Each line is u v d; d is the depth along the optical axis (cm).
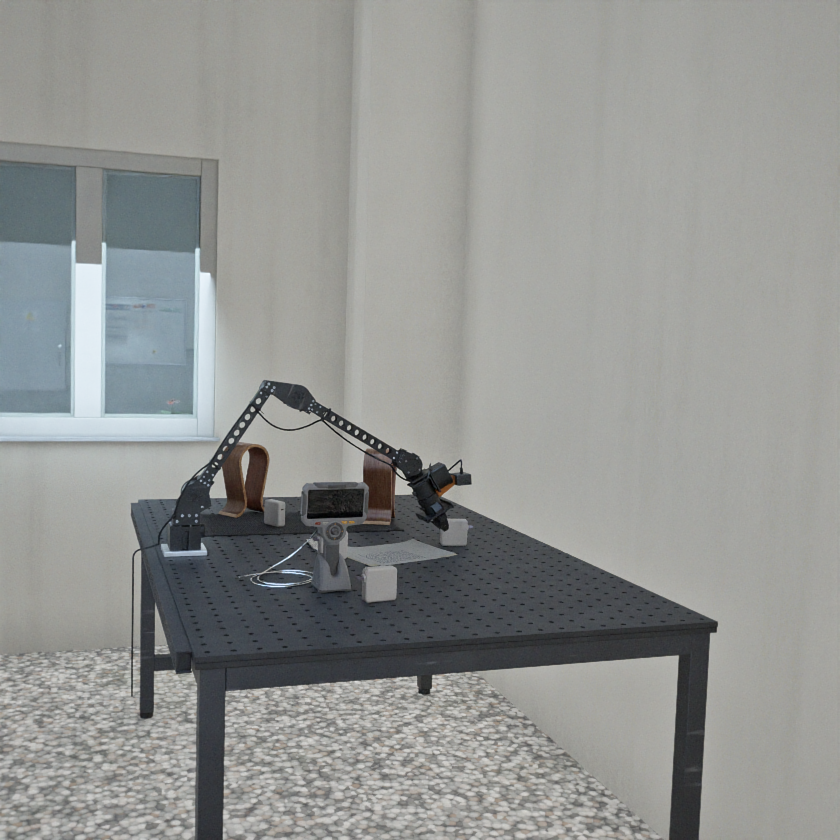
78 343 441.0
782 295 243.5
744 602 256.9
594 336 335.2
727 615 263.8
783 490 242.7
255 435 465.3
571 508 350.6
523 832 294.1
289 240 462.5
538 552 297.9
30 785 314.2
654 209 299.7
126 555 452.3
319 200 465.1
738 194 260.5
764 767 248.8
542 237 374.9
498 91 417.0
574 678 347.5
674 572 288.0
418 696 404.4
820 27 231.3
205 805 194.8
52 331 698.1
